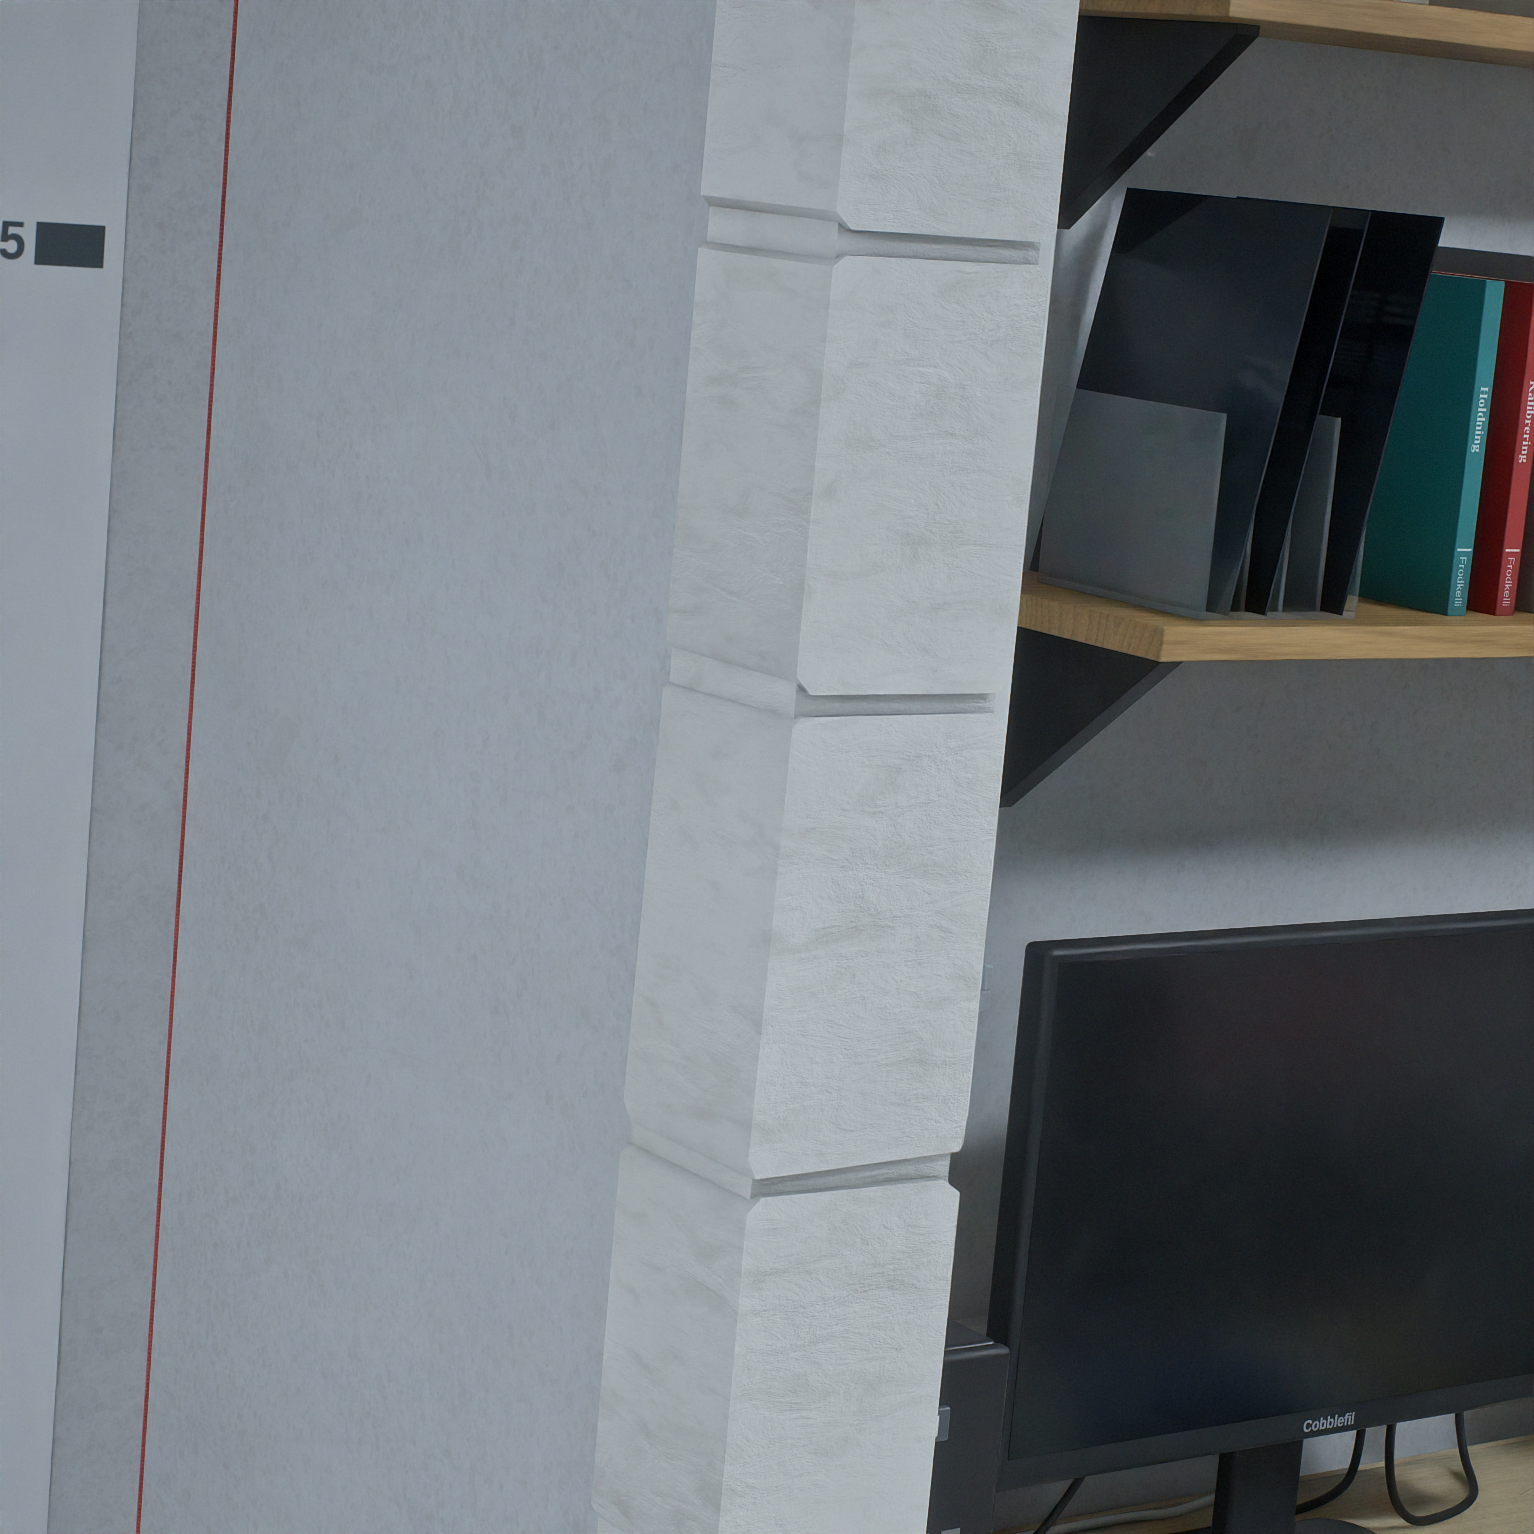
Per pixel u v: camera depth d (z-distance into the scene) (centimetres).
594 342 174.8
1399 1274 240.4
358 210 192.0
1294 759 256.7
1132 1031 223.4
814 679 162.1
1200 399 226.7
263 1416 203.3
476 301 183.1
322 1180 197.4
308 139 195.9
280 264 198.6
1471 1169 242.4
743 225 164.4
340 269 193.6
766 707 163.9
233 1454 206.1
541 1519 181.0
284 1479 201.5
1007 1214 222.2
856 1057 167.3
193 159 202.4
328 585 195.4
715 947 166.7
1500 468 238.3
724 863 166.1
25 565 201.0
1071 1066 221.2
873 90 158.1
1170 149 240.7
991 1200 248.4
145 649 206.1
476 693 183.9
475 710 184.0
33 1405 210.5
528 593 179.9
